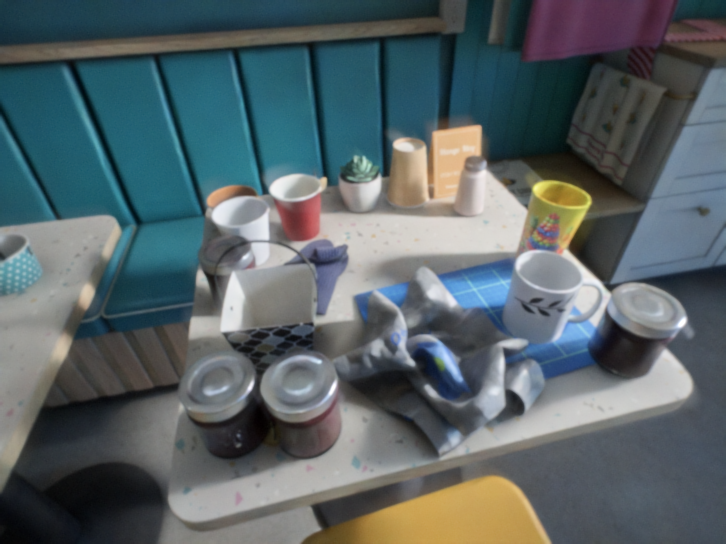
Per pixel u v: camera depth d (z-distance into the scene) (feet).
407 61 4.116
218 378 1.358
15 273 2.120
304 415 1.265
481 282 2.120
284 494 1.366
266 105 4.067
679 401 1.607
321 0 3.904
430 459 1.441
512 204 2.711
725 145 4.153
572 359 1.738
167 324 3.642
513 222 2.551
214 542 3.402
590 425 1.549
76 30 3.663
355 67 4.047
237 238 1.965
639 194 4.479
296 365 1.392
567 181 4.839
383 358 1.516
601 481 3.690
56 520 3.024
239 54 3.809
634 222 4.618
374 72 4.108
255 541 3.399
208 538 3.425
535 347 1.791
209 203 2.424
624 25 3.520
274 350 1.597
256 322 1.880
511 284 1.770
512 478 3.727
